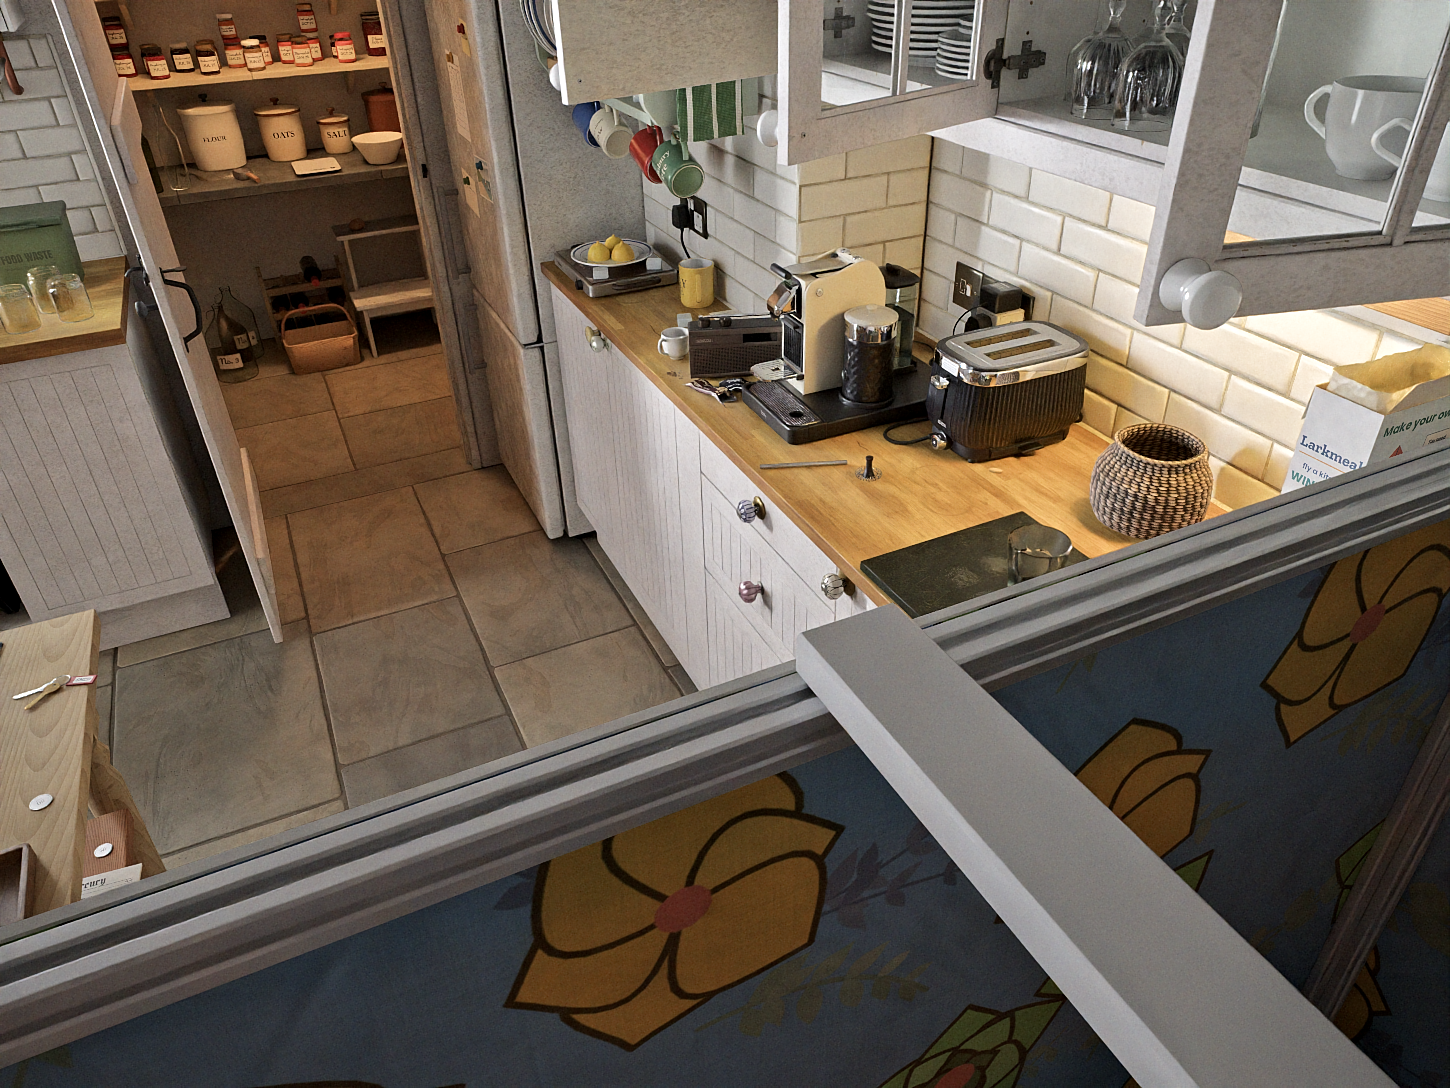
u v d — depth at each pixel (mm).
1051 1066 578
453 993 323
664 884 342
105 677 2726
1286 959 666
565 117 2545
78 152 2676
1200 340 1555
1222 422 1557
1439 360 1231
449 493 3496
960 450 1732
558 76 1573
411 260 4835
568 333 2692
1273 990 207
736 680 315
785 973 404
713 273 2364
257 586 2700
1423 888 626
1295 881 602
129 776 2420
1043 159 1340
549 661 2735
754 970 393
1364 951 670
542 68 2465
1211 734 461
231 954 253
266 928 250
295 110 4157
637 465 2425
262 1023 293
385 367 4414
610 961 350
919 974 454
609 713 2560
